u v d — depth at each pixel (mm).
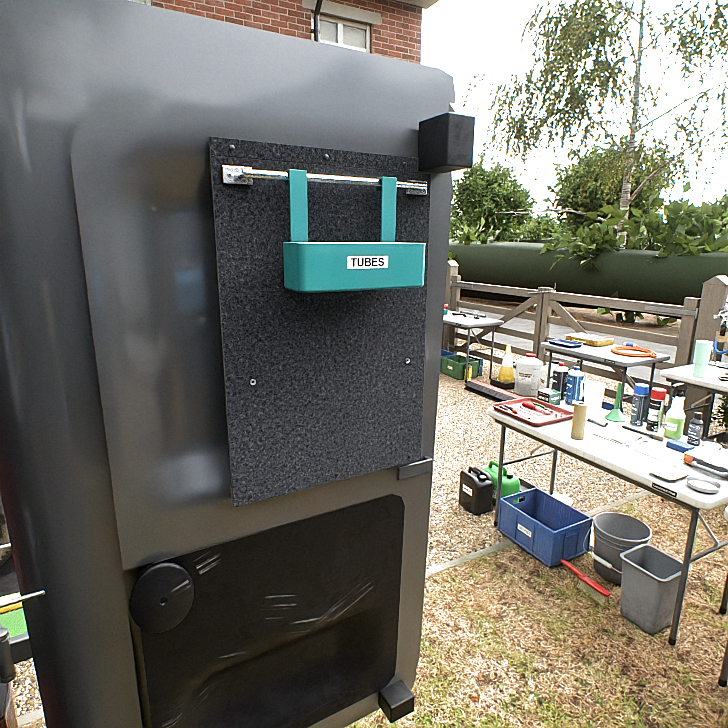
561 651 2099
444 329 7344
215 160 707
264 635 978
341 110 820
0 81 601
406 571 1142
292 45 757
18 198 638
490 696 1891
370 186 837
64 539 772
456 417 4894
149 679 875
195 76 703
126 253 699
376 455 963
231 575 906
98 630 835
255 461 836
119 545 812
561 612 2310
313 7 6304
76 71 635
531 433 2587
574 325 5332
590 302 5123
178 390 813
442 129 819
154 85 681
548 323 5687
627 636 2181
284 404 841
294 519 949
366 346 899
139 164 675
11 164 626
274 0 6079
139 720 918
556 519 2917
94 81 647
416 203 889
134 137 664
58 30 616
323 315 843
